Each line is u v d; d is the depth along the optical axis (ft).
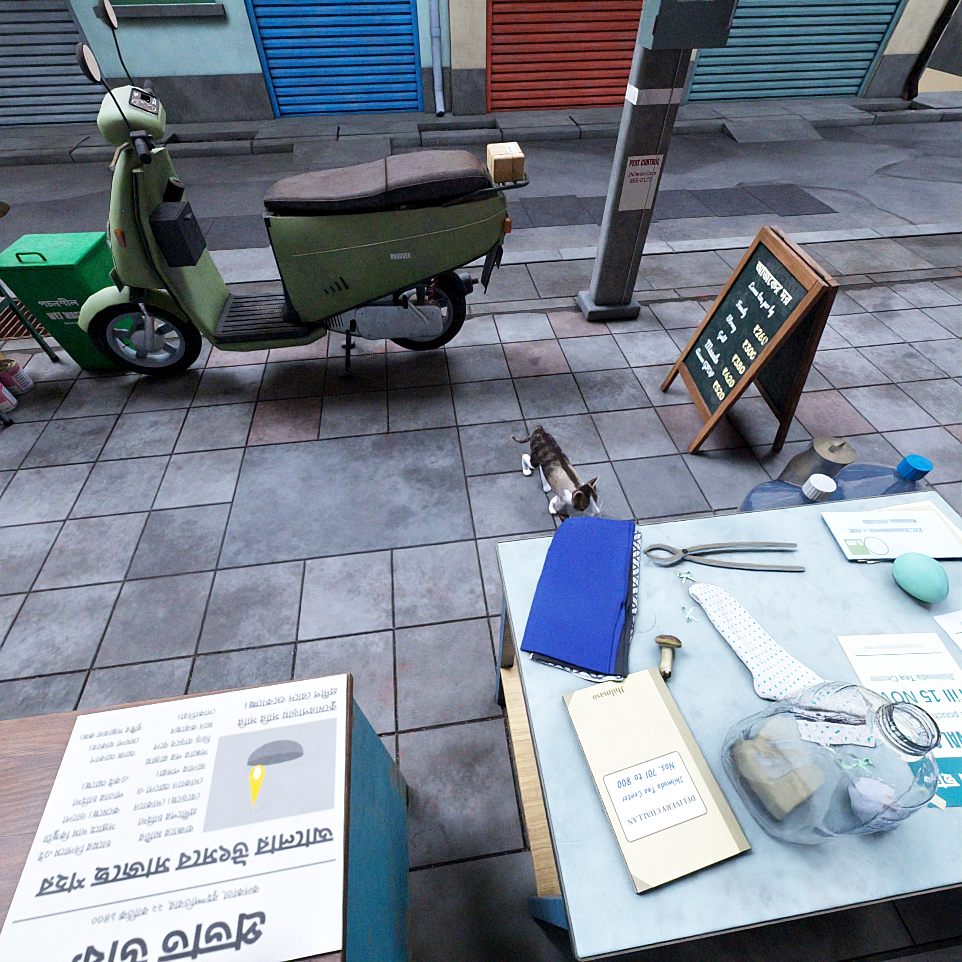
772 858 1.780
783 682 2.141
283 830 1.826
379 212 5.905
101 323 6.746
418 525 5.823
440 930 3.489
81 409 7.242
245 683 4.629
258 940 1.629
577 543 2.631
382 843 2.647
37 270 6.546
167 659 4.797
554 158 14.700
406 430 6.912
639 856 1.752
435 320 7.224
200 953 1.609
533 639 2.293
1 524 5.868
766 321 5.518
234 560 5.516
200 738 2.033
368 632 4.968
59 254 6.667
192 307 6.436
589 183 13.300
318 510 5.977
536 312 8.963
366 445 6.713
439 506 6.010
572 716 2.060
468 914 3.544
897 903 3.574
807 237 10.965
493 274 9.939
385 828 2.787
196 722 2.073
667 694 2.117
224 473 6.386
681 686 2.180
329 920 1.661
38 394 7.476
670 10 5.422
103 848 1.793
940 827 1.838
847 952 3.405
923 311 8.930
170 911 1.679
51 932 1.645
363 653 4.811
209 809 1.871
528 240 10.961
